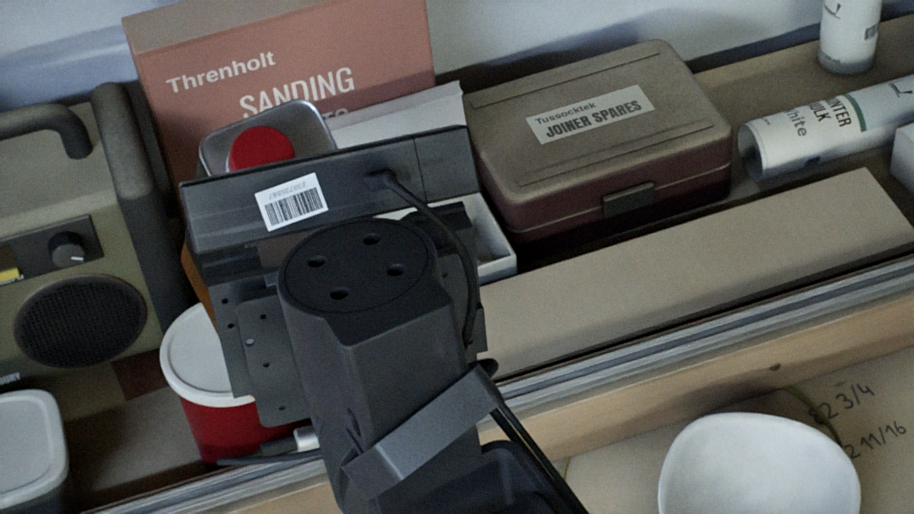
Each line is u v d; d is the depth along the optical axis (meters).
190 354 1.109
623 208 1.293
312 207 0.681
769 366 1.187
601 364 1.154
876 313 1.189
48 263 1.143
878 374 1.220
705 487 1.139
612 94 1.333
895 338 1.221
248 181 0.674
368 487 0.608
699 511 1.129
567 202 1.275
